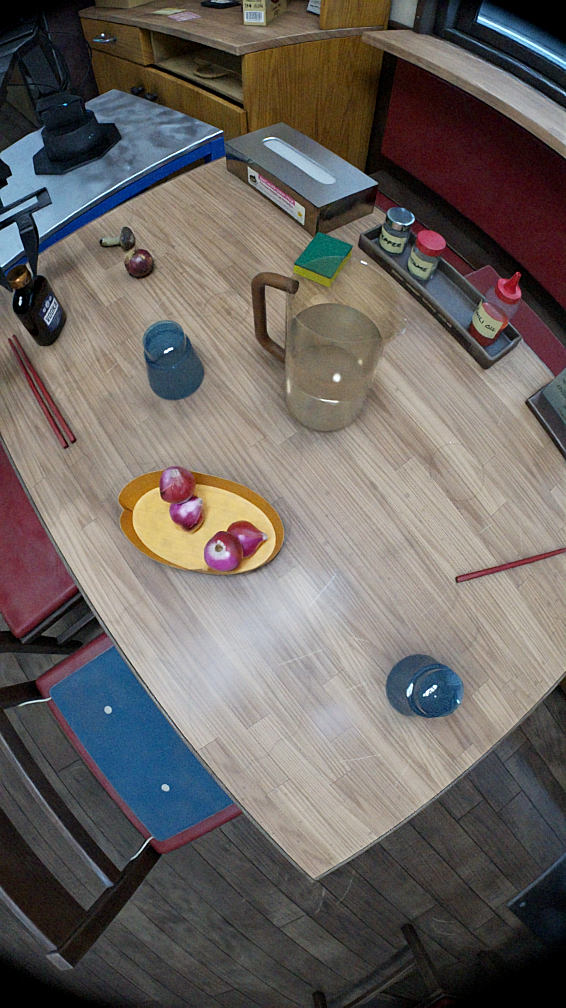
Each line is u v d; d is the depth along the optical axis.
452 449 0.597
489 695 0.515
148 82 0.939
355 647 0.535
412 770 0.493
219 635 0.539
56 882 0.448
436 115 0.784
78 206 0.749
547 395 0.601
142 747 0.706
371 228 0.662
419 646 0.534
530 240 0.848
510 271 1.006
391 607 0.546
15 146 0.841
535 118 0.528
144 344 0.638
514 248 0.906
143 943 0.942
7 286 0.523
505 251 0.974
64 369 0.630
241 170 0.708
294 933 0.962
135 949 0.926
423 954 0.770
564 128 0.528
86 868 1.014
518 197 0.788
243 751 0.503
